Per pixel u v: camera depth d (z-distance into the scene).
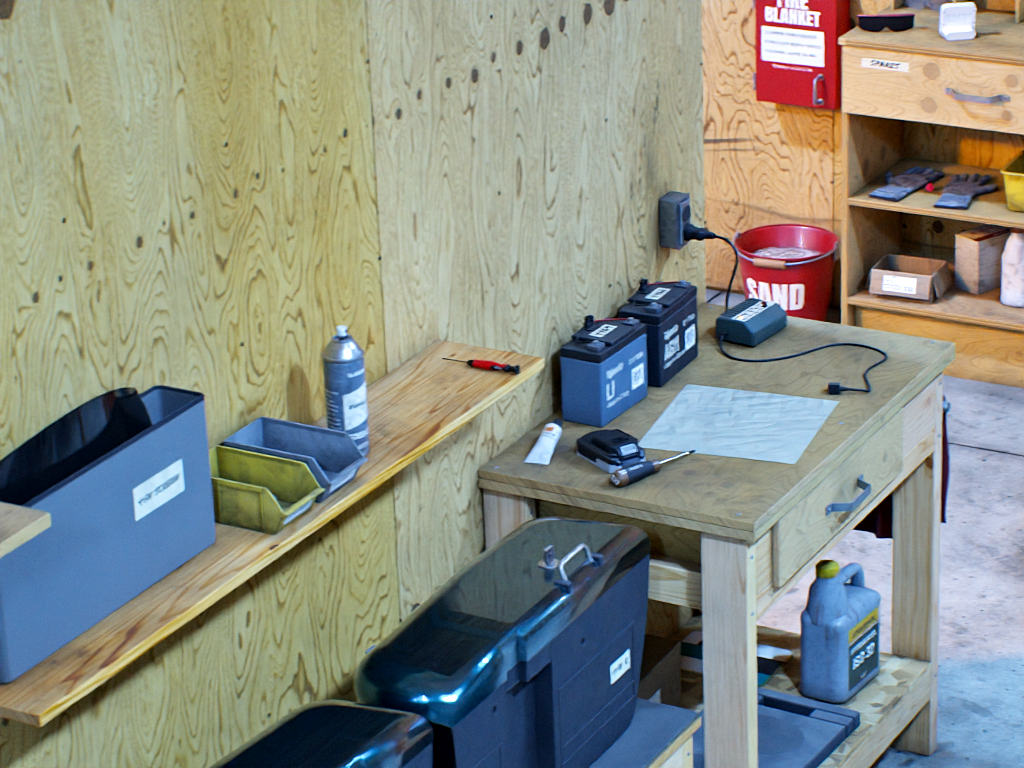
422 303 5.237
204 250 4.633
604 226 5.797
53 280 4.314
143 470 4.370
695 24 6.007
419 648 4.814
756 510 5.290
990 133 8.232
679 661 5.972
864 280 8.276
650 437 5.600
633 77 5.806
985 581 7.027
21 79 4.180
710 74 8.597
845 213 8.101
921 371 5.845
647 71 5.854
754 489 5.372
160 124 4.482
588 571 5.066
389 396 5.071
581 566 5.068
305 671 5.087
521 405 5.614
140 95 4.427
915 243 8.460
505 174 5.424
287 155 4.794
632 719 5.288
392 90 5.041
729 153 8.656
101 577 4.320
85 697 4.542
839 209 8.543
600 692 5.155
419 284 5.218
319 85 4.843
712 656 5.398
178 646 4.740
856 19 8.312
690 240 6.141
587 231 5.738
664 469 5.467
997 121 7.773
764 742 5.856
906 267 8.260
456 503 5.455
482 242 5.389
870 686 6.116
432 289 5.260
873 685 6.119
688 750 5.373
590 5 5.607
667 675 5.928
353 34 4.908
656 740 5.269
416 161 5.145
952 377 8.166
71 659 4.234
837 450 5.524
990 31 7.908
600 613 5.107
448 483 5.417
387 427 4.950
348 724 4.593
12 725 4.393
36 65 4.204
